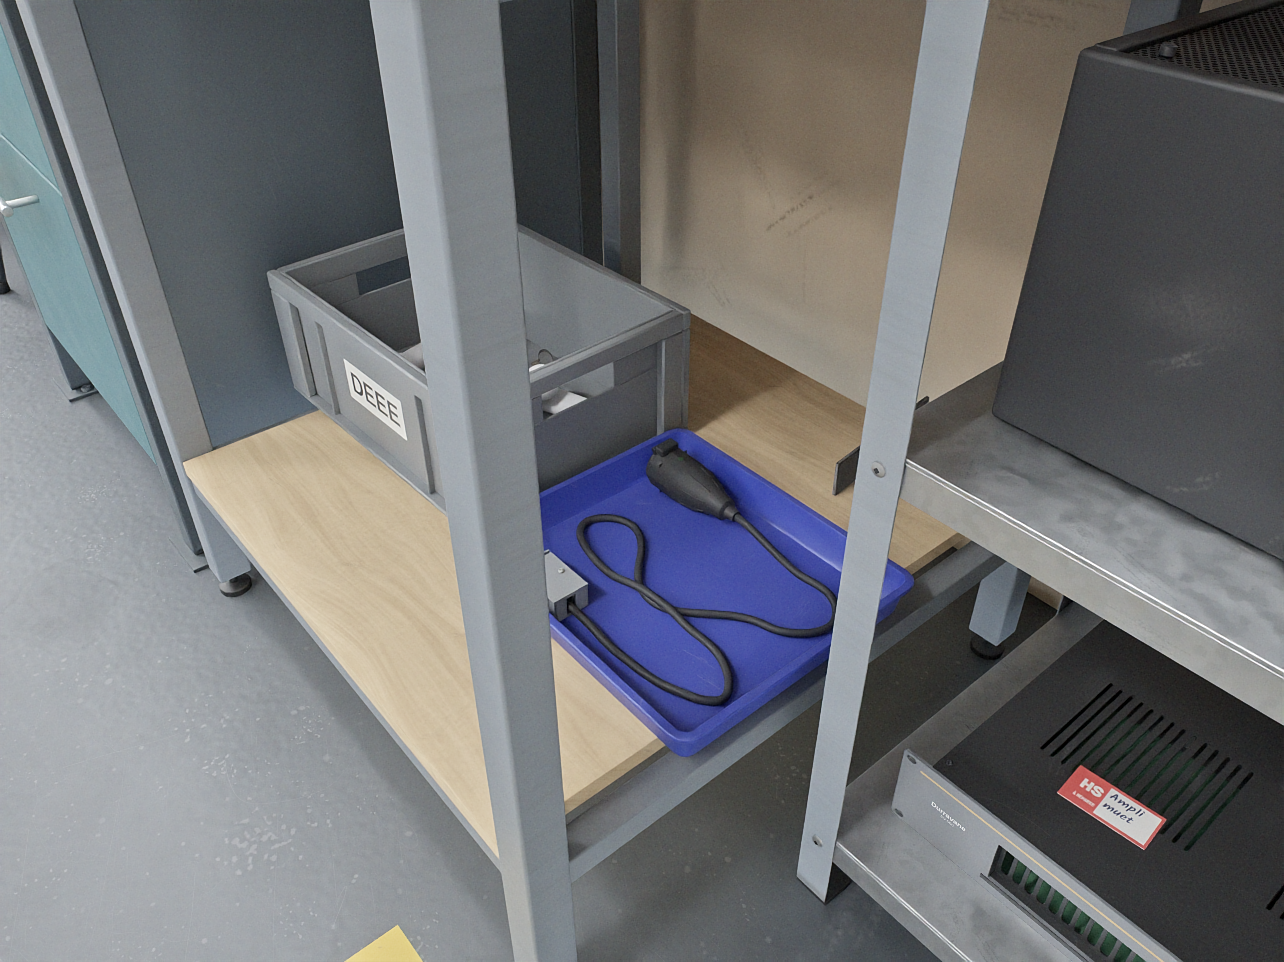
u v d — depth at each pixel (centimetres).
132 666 123.1
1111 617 59.7
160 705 118.3
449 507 58.1
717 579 102.3
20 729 115.6
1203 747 99.3
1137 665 98.0
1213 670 55.8
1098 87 56.5
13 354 181.7
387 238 127.2
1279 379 55.0
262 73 115.3
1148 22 81.3
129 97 107.7
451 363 50.3
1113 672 97.3
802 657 89.0
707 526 108.9
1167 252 57.0
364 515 110.9
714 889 99.9
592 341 126.4
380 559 105.2
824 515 110.8
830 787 89.5
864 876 91.4
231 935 96.3
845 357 141.5
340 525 109.6
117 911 98.2
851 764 111.5
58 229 120.6
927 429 70.1
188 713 117.3
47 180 114.6
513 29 133.0
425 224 46.6
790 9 125.5
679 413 119.0
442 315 49.0
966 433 69.7
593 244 158.3
